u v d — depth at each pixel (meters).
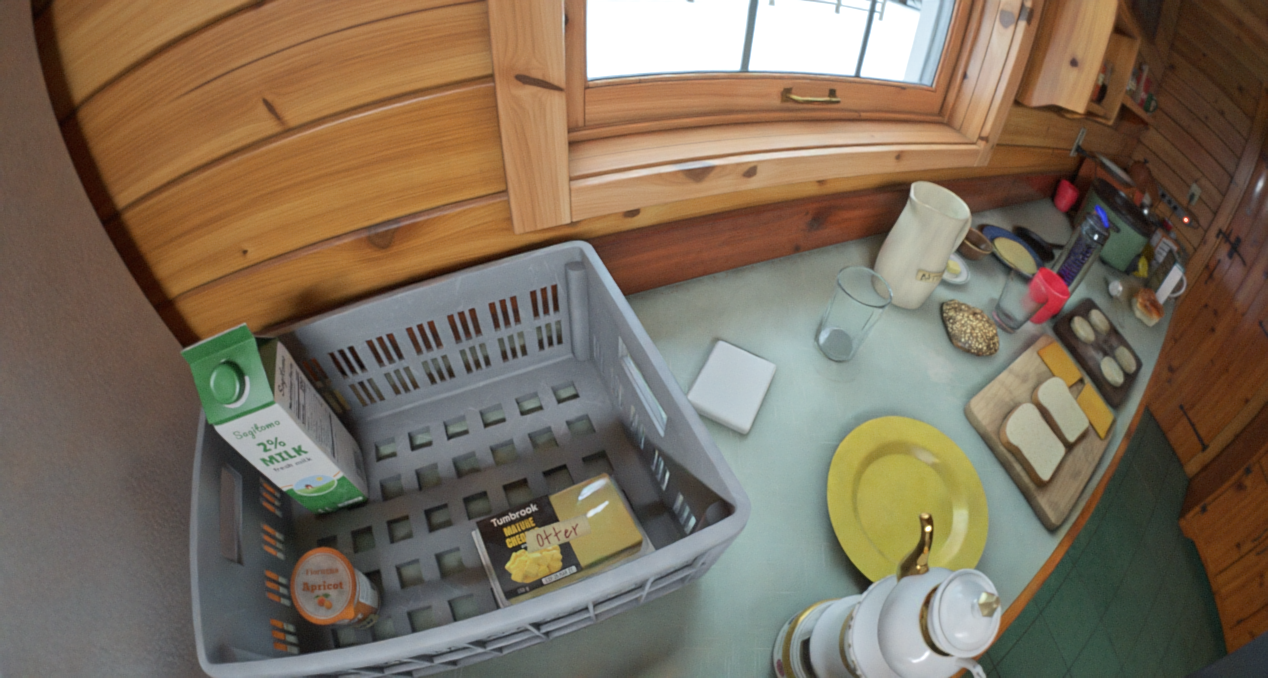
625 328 0.380
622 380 0.436
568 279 0.450
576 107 0.529
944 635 0.167
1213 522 0.721
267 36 0.252
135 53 0.182
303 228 0.395
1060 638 0.869
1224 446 0.864
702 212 0.601
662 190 0.526
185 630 0.213
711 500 0.310
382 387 0.453
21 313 0.117
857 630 0.232
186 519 0.286
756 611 0.367
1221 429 0.903
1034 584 0.342
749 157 0.546
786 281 0.669
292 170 0.349
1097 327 0.600
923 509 0.423
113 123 0.205
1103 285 0.749
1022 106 0.685
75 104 0.161
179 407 0.330
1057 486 0.405
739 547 0.411
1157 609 0.752
